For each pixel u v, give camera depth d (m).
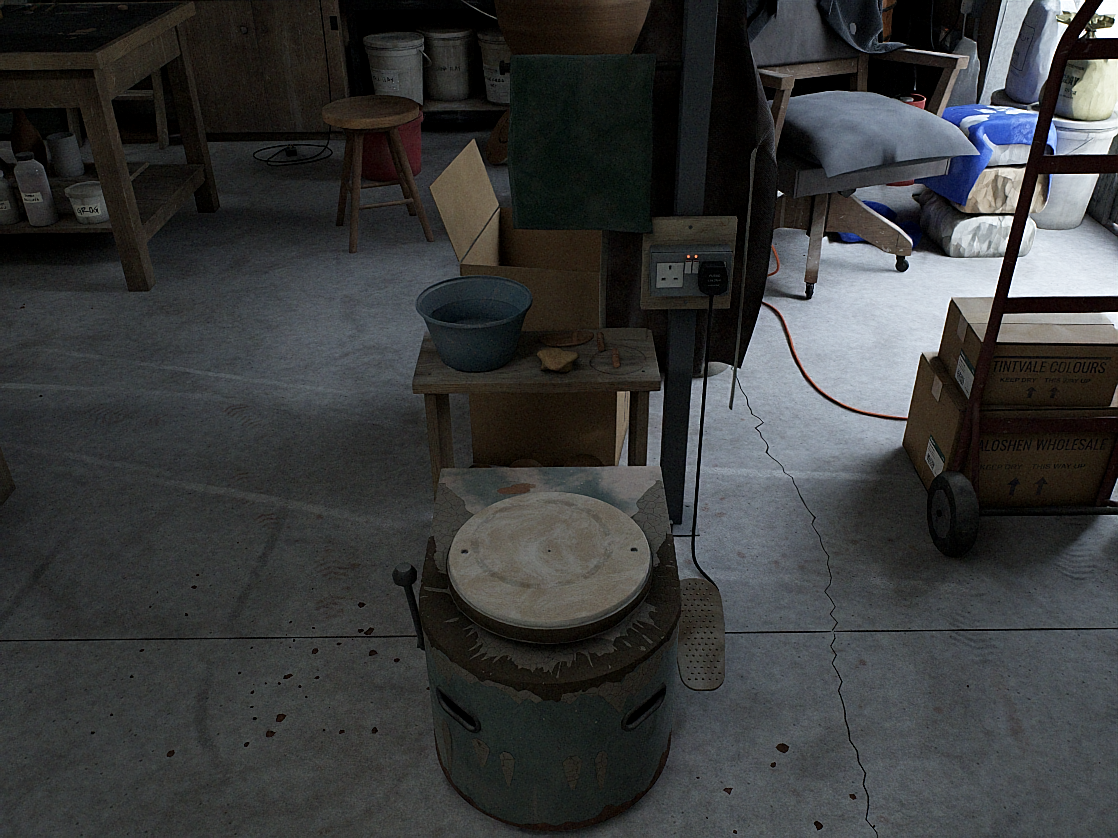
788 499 2.255
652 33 1.729
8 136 4.807
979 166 3.250
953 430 2.114
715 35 1.631
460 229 2.155
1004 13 3.903
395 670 1.822
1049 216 3.620
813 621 1.918
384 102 3.503
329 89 4.564
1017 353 2.023
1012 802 1.566
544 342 1.926
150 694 1.780
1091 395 2.067
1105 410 2.081
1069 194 3.559
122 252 3.203
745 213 1.935
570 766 1.429
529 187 1.756
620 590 1.394
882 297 3.170
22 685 1.802
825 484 2.303
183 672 1.824
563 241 2.430
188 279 3.359
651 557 1.473
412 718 1.726
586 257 2.441
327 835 1.531
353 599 1.988
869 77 3.427
